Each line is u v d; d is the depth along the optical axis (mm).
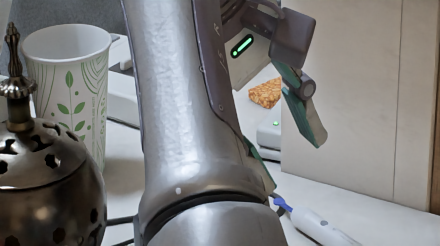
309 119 806
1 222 642
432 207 934
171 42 597
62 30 991
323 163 968
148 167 575
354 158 949
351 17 905
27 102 661
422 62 884
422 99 895
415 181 924
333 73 931
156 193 559
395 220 916
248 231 536
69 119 949
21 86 653
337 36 917
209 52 600
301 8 927
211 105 581
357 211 929
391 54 896
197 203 550
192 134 568
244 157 596
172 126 574
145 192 567
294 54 685
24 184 643
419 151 913
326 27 920
